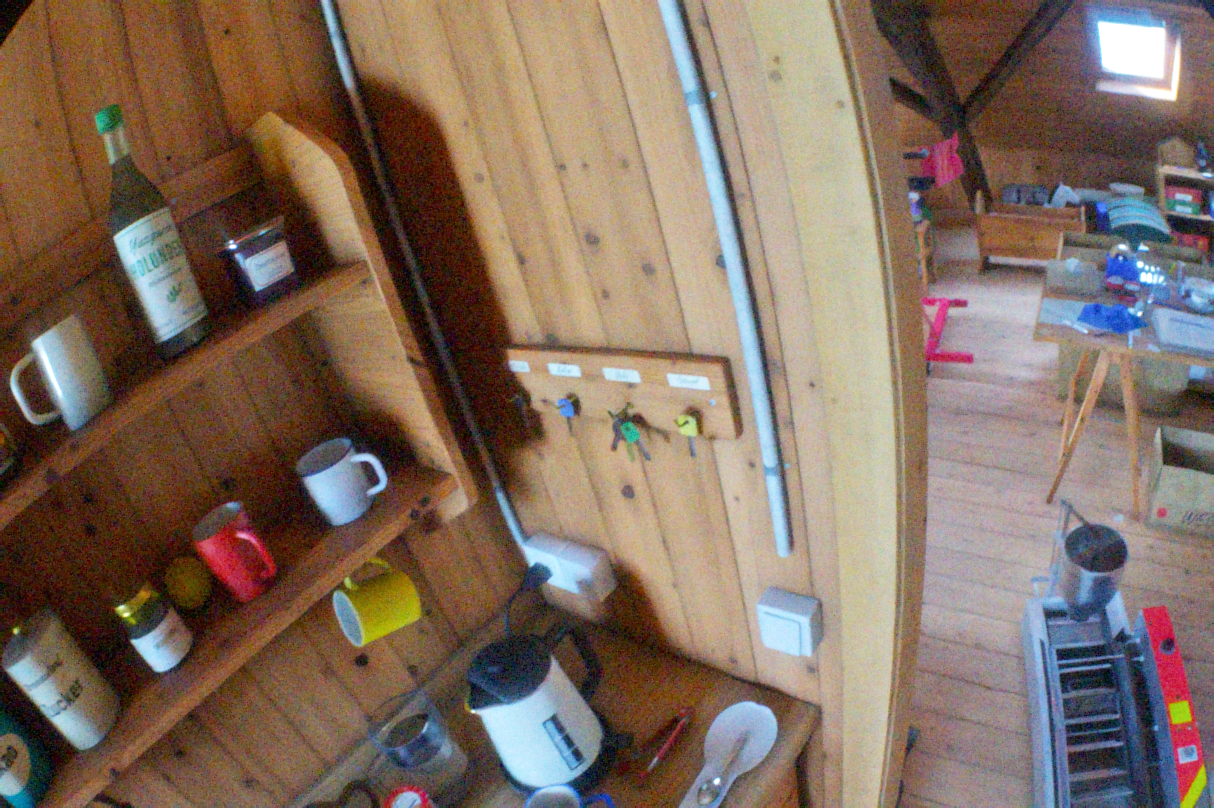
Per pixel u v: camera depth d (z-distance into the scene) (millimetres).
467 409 1007
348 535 738
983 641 1851
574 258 716
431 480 799
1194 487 1703
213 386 732
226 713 779
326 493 735
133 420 488
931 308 4032
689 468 792
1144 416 2455
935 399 3114
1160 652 1274
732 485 762
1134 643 1442
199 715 744
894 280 509
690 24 472
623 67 537
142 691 562
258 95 686
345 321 768
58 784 440
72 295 555
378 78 733
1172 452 1963
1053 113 4161
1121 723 1282
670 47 497
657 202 607
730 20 450
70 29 436
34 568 548
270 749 838
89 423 484
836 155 457
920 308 582
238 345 565
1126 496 2107
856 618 728
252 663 813
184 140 625
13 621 519
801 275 559
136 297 542
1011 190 4947
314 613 890
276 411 810
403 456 869
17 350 506
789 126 466
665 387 717
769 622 793
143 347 646
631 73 536
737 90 489
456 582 1096
